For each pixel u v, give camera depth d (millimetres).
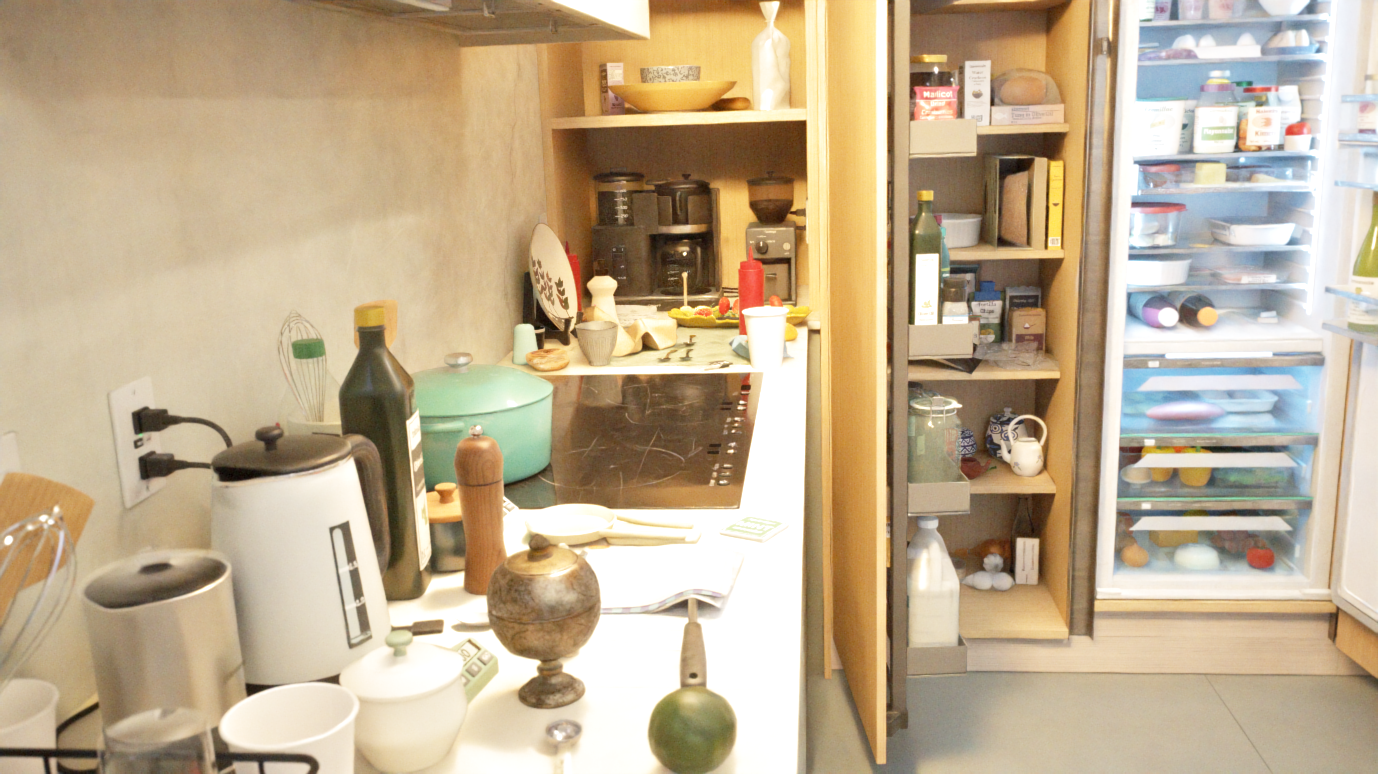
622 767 946
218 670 913
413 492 1266
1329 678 2970
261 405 1443
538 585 1006
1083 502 2945
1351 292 2500
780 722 1006
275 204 1487
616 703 1049
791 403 2077
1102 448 2920
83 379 1093
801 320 2770
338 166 1685
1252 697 2891
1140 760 2637
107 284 1132
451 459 1619
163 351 1227
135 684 883
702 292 3058
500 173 2557
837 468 2846
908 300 2317
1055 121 2963
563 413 2050
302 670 1036
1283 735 2717
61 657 1056
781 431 1901
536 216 2884
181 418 1161
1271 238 2926
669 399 2121
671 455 1778
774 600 1254
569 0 1500
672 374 2319
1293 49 2808
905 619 2466
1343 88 2720
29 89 1022
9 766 820
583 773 940
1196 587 2977
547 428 1711
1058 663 3046
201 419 1160
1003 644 3049
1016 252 2986
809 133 2882
